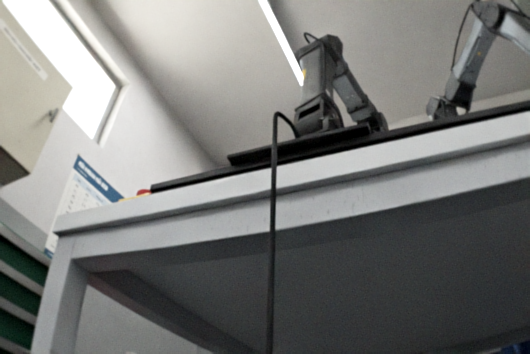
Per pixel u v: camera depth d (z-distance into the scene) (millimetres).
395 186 420
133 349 1907
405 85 2707
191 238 479
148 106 2652
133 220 533
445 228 534
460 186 389
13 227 1410
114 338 1803
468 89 897
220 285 699
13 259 810
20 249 841
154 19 2333
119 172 2216
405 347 1119
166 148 2763
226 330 937
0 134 1204
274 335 960
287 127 3083
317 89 688
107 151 2151
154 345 2081
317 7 2265
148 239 504
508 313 920
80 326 1616
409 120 2934
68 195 1784
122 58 2452
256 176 489
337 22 2342
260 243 468
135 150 2412
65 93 1591
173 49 2524
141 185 2393
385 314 830
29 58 1392
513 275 693
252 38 2459
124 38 2437
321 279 667
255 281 678
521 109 418
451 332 1013
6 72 1261
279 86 2769
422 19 2269
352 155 455
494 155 393
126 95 2430
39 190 1607
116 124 2278
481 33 778
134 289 671
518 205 489
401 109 2889
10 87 1277
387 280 675
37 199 1583
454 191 388
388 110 2905
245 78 2719
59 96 1551
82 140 1965
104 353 1698
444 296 757
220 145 3259
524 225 533
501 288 748
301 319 847
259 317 841
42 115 1436
